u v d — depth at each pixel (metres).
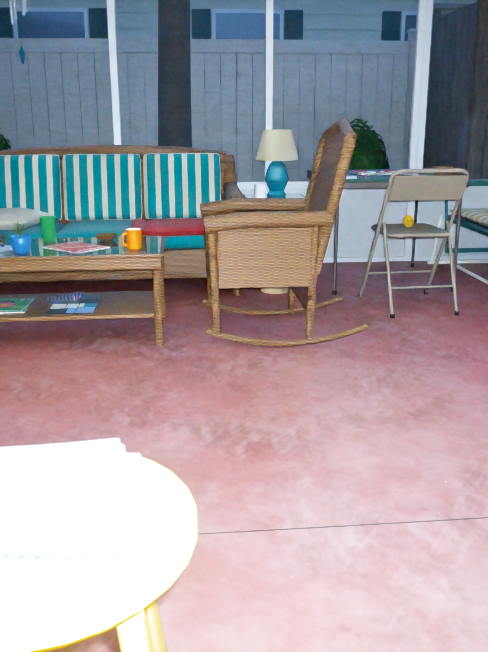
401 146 6.936
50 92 6.492
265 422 2.539
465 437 2.412
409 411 2.630
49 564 0.649
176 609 1.566
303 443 2.373
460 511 1.955
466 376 2.986
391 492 2.058
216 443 2.375
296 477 2.147
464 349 3.338
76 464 0.776
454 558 1.745
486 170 5.880
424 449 2.326
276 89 6.671
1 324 3.773
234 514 1.946
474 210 4.871
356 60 6.662
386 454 2.292
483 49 5.594
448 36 6.122
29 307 3.495
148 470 0.824
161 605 1.579
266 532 1.860
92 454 0.795
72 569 0.642
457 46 5.932
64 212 4.658
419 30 4.957
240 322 3.796
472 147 5.813
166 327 3.709
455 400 2.731
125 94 6.558
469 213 4.803
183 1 5.623
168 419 2.567
